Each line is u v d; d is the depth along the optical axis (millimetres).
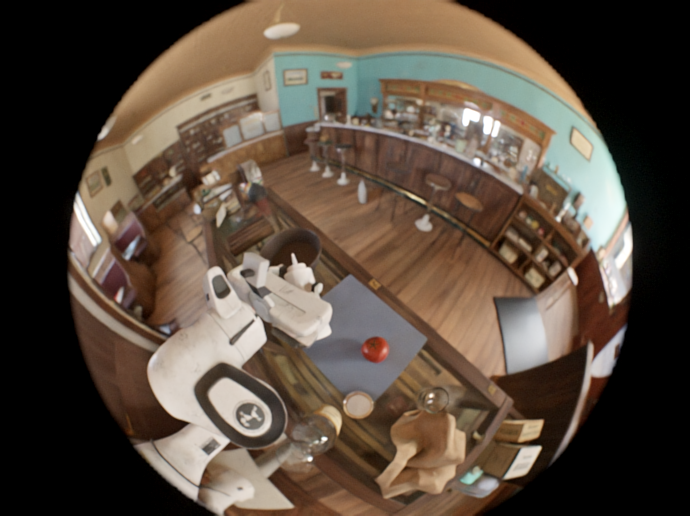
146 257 1742
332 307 462
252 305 255
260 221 644
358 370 359
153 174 2461
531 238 1490
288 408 310
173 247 2223
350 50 2416
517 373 742
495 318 1406
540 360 934
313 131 3309
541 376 457
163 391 61
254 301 240
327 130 3087
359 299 476
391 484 137
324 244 612
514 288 1608
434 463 154
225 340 148
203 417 78
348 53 2565
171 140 2407
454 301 1578
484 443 177
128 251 1206
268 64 2066
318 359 376
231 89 2220
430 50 1499
